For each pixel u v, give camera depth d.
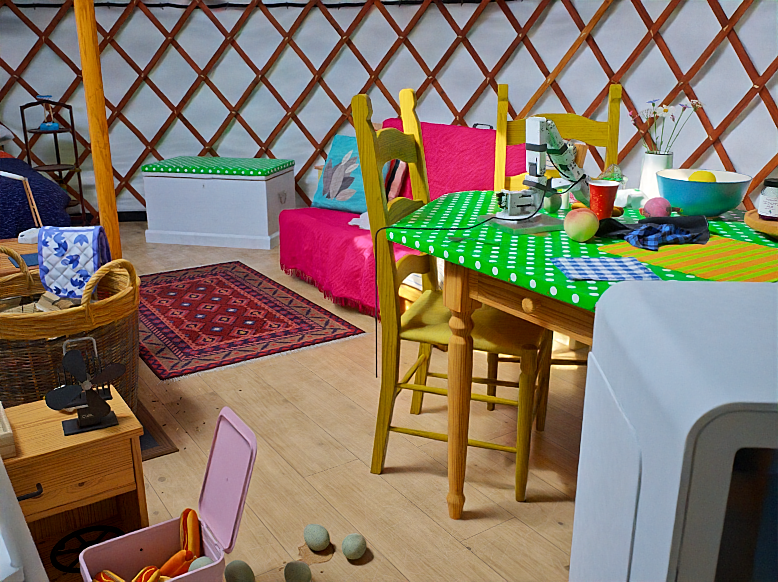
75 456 1.537
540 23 4.274
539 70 4.326
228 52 5.136
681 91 3.713
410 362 2.946
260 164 4.773
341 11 4.897
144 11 5.019
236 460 1.535
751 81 3.385
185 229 4.798
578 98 4.198
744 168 3.468
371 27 4.851
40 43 4.954
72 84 5.075
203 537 1.610
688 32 3.618
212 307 3.579
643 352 0.811
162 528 1.609
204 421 2.464
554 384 2.748
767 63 3.299
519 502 2.016
